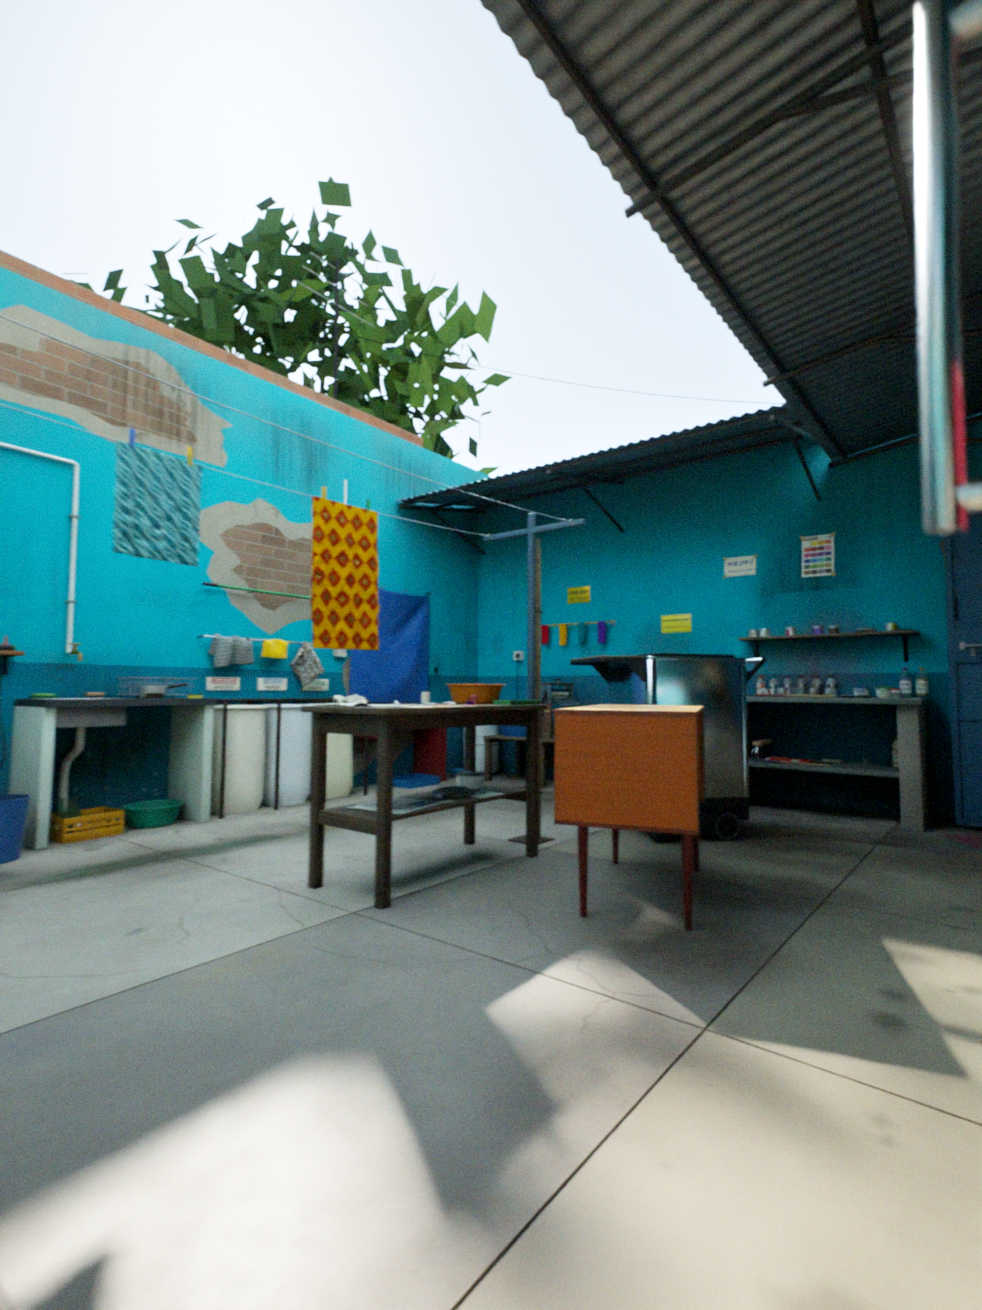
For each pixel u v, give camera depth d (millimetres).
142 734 4156
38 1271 953
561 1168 1139
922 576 4443
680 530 5501
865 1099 1346
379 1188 1093
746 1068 1443
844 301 2996
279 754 4464
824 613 4794
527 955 2027
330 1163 1149
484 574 6787
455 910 2431
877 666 4573
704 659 3634
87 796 3906
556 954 2036
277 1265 954
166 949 2072
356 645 3005
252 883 2763
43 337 3821
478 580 6833
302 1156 1166
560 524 3545
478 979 1858
